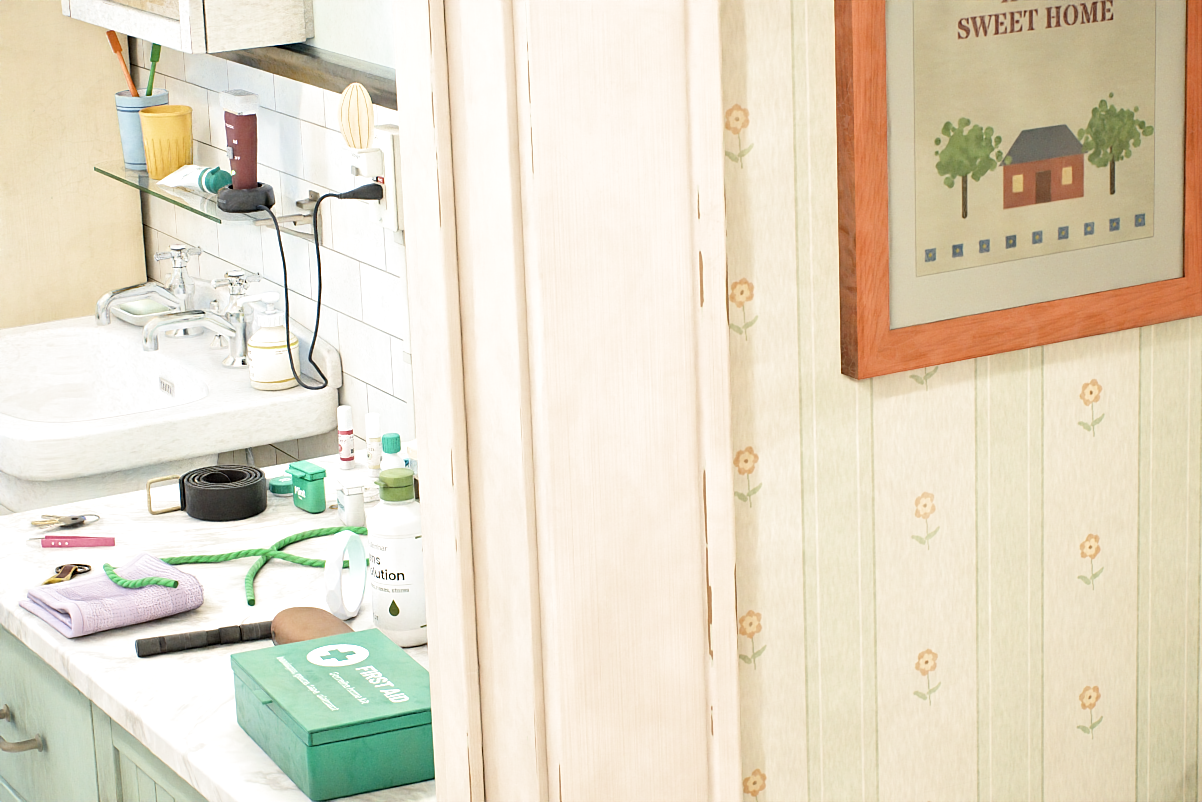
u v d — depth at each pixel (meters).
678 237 1.757
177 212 4.182
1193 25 1.910
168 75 4.127
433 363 1.816
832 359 1.850
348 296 3.710
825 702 1.903
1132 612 2.012
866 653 1.911
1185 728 2.057
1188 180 1.936
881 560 1.901
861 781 1.931
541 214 1.710
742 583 1.853
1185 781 2.067
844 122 1.807
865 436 1.875
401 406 3.623
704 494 1.798
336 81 3.616
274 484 3.167
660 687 1.818
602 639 1.790
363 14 3.568
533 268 1.720
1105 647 2.007
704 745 1.842
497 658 1.832
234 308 3.851
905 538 1.907
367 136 3.443
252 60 3.848
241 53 3.863
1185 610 2.034
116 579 2.840
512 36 1.697
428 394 1.829
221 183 3.833
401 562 2.683
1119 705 2.024
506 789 1.851
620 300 1.747
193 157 4.094
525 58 1.687
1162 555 2.014
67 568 2.936
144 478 3.702
